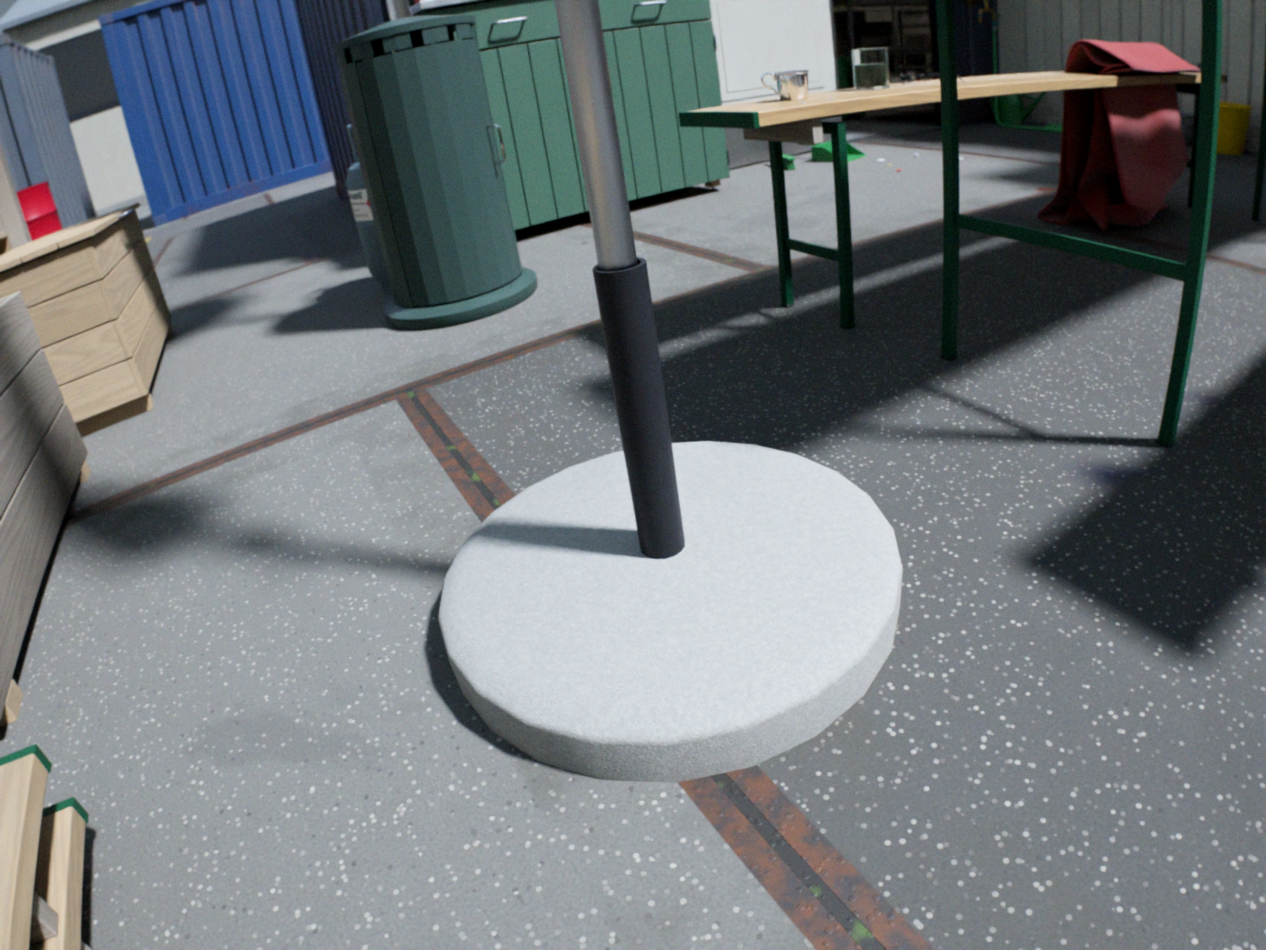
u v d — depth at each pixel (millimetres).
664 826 619
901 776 623
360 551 1072
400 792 683
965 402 1202
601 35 594
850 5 4671
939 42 1086
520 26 2422
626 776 665
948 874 530
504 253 2007
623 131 2769
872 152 3647
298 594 996
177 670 876
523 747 708
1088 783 570
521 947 531
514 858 607
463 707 777
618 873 583
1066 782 577
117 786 703
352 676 838
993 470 1018
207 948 532
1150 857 492
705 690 658
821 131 1330
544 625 766
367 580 1006
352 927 554
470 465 1257
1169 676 645
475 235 1914
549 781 679
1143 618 721
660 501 800
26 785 517
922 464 1060
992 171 2942
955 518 937
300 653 884
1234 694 603
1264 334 1273
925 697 696
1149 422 1059
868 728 677
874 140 4047
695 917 538
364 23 3024
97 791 697
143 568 1110
